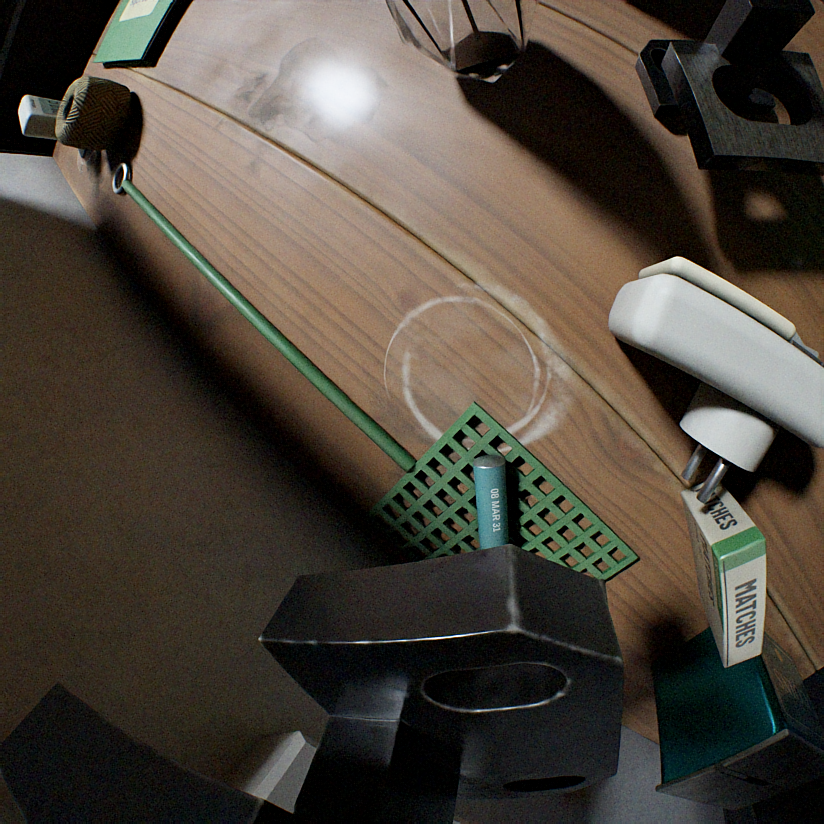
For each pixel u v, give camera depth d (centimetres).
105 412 14.8
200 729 8.3
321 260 17.0
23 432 10.6
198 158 17.8
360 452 19.2
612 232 12.3
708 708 10.6
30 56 51.4
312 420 19.8
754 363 7.5
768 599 13.2
